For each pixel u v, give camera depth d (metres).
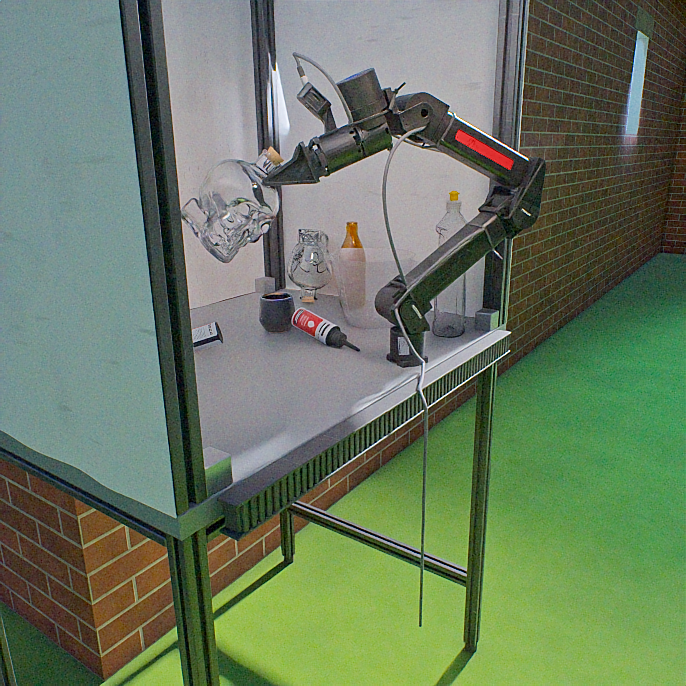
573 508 2.152
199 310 1.436
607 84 4.202
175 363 0.605
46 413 0.734
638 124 5.181
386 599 1.730
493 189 1.091
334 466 0.798
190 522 0.645
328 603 1.717
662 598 1.721
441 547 1.951
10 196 0.655
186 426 0.625
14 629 1.637
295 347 1.161
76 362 0.661
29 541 1.515
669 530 2.023
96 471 0.694
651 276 5.912
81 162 0.563
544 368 3.507
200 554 0.680
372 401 0.910
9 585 1.668
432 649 1.556
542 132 3.313
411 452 2.560
